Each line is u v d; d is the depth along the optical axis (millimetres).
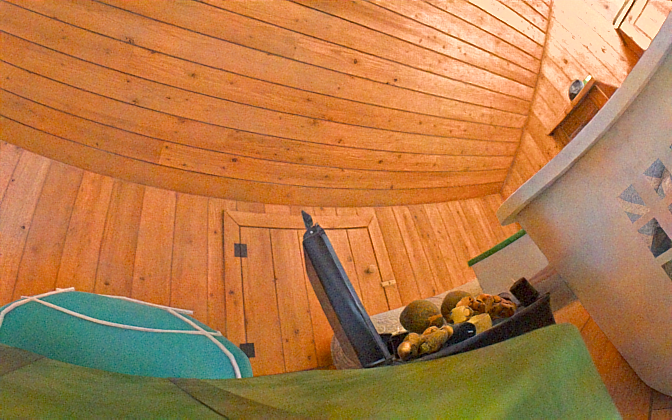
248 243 887
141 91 927
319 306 751
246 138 1031
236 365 261
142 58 926
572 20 1450
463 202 1399
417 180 1283
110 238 726
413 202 1288
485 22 1382
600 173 157
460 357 93
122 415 55
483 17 1375
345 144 1148
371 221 1125
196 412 73
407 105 1234
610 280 99
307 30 1084
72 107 860
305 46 1083
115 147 902
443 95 1301
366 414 56
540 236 196
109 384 100
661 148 108
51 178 782
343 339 341
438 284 915
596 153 168
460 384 56
